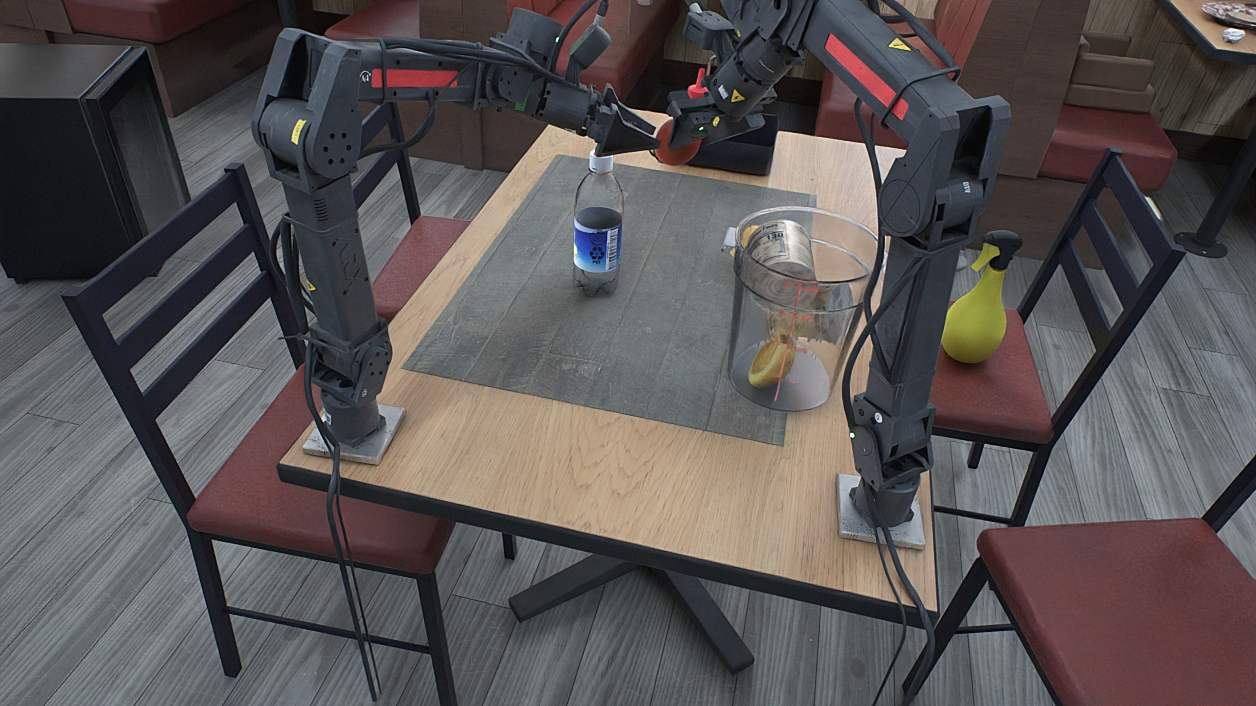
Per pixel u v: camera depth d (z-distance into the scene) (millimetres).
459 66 902
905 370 844
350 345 924
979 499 2045
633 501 973
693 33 983
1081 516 2021
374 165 1782
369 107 3218
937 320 830
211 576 1388
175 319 1236
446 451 1018
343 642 1647
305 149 767
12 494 1886
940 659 1694
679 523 951
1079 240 2885
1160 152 2645
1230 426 2315
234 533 1283
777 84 3941
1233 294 2859
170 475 1240
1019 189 2829
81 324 1077
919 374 857
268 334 2387
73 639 1619
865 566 919
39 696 1528
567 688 1599
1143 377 2466
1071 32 2491
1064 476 2124
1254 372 2517
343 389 976
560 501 966
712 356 1192
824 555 927
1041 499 2057
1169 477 2144
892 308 830
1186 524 1377
